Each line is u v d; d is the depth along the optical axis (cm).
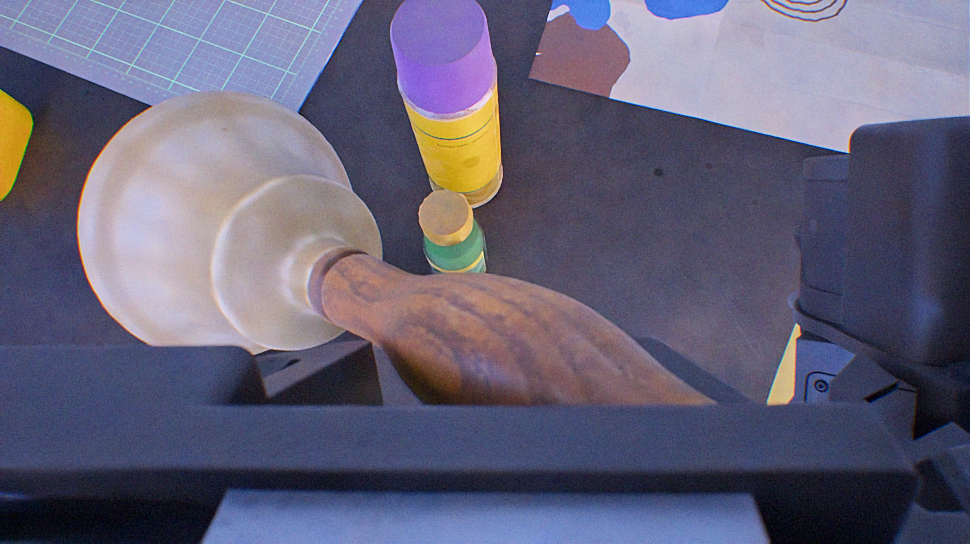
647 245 51.0
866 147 13.8
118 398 5.4
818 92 53.7
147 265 15.5
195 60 58.1
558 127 54.3
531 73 55.8
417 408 5.1
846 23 55.3
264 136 16.7
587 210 52.1
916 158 12.2
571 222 51.9
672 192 52.1
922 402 12.2
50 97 58.4
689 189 52.1
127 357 6.0
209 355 5.9
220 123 16.5
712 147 53.0
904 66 53.7
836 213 15.4
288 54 57.6
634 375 7.2
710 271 50.1
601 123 54.2
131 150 15.6
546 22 57.1
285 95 56.5
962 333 12.2
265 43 58.1
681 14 56.4
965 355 12.2
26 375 5.8
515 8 57.9
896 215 12.9
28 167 56.5
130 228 15.4
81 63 58.8
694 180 52.3
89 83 58.5
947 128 11.7
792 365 47.7
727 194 51.8
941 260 12.1
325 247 13.3
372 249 15.5
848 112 53.0
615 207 52.0
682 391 7.0
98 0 60.8
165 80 57.7
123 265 15.8
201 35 58.8
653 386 7.0
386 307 10.4
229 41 58.4
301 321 14.4
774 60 54.8
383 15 58.5
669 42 55.8
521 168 53.5
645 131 53.7
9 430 5.1
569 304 8.3
